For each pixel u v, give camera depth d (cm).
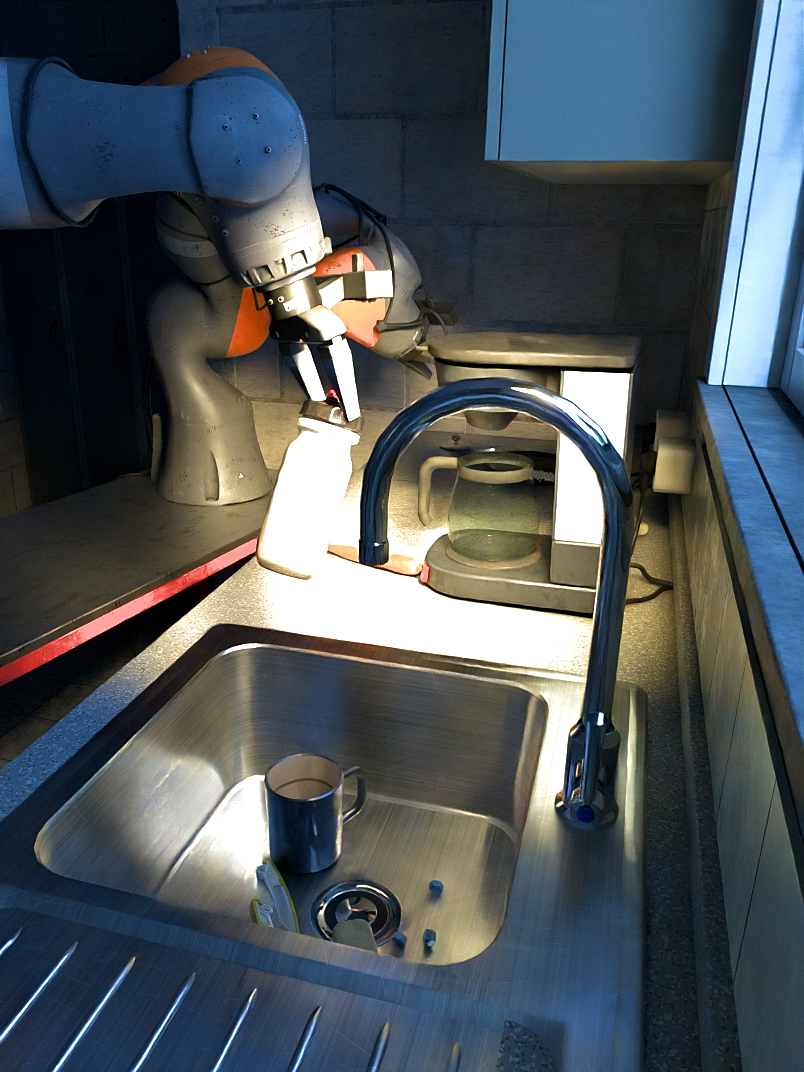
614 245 177.0
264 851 91.2
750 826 51.1
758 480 63.2
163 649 97.7
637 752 79.5
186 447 169.4
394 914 83.1
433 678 94.0
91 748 78.8
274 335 89.3
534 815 71.1
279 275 79.3
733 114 101.3
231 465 170.7
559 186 176.0
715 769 67.9
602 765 67.7
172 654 96.7
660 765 78.3
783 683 35.6
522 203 179.1
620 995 54.6
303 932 81.0
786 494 59.8
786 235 93.0
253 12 181.2
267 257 78.1
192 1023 53.0
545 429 193.8
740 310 96.7
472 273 187.2
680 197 170.7
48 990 55.1
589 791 62.8
